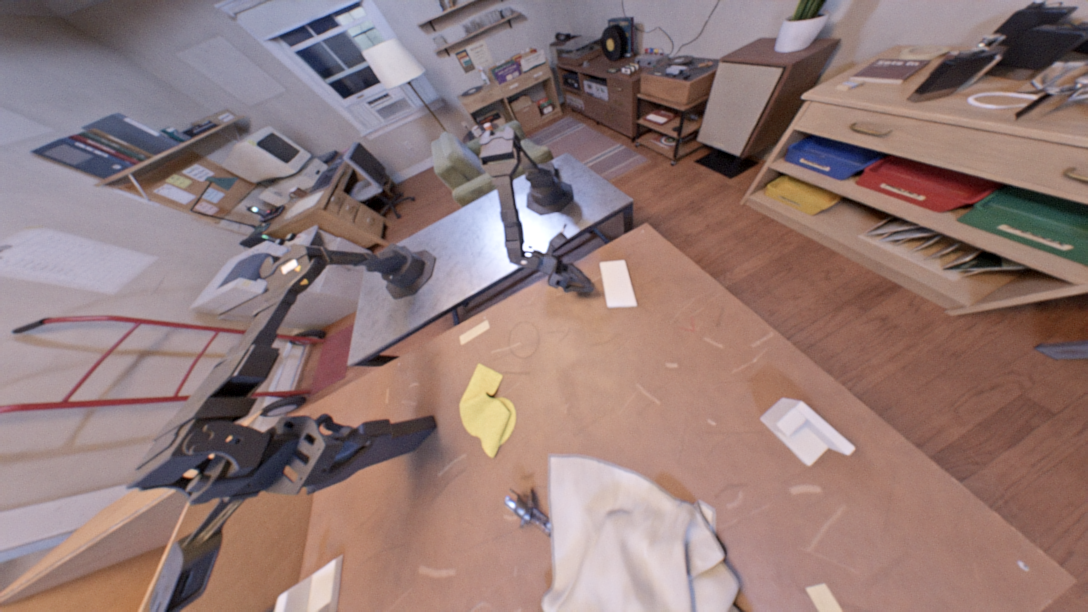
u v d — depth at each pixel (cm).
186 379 110.1
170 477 22.5
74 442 90.0
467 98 260.4
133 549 42.7
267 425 135.2
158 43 178.0
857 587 26.4
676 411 40.1
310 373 158.7
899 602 25.2
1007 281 85.2
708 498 33.3
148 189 146.4
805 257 117.5
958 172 83.0
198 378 123.9
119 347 109.0
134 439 100.3
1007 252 70.9
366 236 214.6
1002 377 77.2
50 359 94.4
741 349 43.0
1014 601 23.7
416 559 37.6
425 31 234.3
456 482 42.3
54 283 103.7
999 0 74.3
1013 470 66.4
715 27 148.4
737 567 29.2
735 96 127.0
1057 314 82.4
